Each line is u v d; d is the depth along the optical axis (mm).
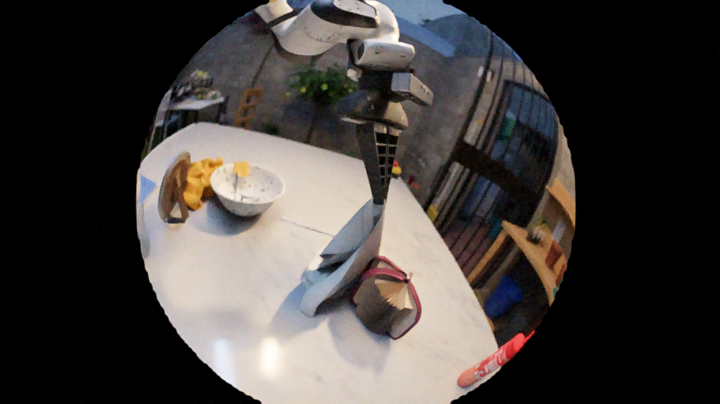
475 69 1910
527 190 1048
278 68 2502
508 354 167
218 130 904
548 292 477
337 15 179
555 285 519
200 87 1465
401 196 970
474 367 237
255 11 181
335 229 581
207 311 238
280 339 266
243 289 317
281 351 247
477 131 1892
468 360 300
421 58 2623
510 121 1855
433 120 2827
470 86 2033
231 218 453
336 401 188
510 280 1087
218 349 187
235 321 255
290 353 250
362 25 207
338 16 181
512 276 1154
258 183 559
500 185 1026
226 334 224
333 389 211
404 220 775
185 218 365
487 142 1773
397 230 695
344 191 801
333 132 3154
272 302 323
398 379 253
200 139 742
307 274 399
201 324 208
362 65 250
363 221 329
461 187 2032
